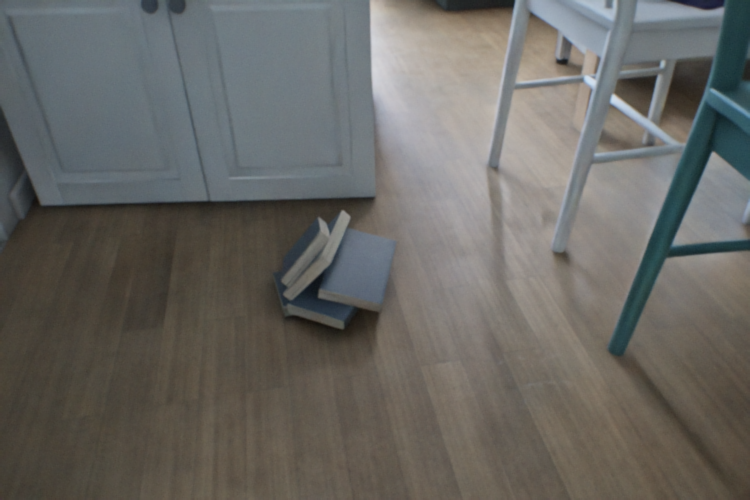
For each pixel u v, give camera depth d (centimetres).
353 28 119.5
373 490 82.5
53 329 108.4
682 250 90.4
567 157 157.2
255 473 84.8
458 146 162.9
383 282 109.1
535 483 83.0
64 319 110.4
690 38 103.3
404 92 193.0
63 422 92.1
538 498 81.2
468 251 125.4
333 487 82.9
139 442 89.1
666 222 86.3
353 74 125.0
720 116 75.8
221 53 121.6
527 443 88.1
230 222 135.0
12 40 119.4
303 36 120.1
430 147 162.6
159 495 82.3
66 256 125.7
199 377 99.0
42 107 127.6
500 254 124.4
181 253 126.0
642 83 196.6
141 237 130.8
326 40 120.7
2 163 132.5
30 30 117.9
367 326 108.0
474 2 265.1
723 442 87.9
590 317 109.2
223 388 97.1
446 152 160.2
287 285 105.3
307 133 132.3
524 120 175.4
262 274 120.2
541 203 139.7
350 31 119.9
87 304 113.6
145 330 107.9
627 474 83.9
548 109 181.3
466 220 134.5
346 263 111.1
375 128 172.3
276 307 112.3
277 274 116.9
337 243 107.9
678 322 107.8
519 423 91.0
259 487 83.0
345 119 131.3
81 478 84.5
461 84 197.8
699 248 90.7
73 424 91.8
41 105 127.4
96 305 113.4
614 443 88.0
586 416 91.8
